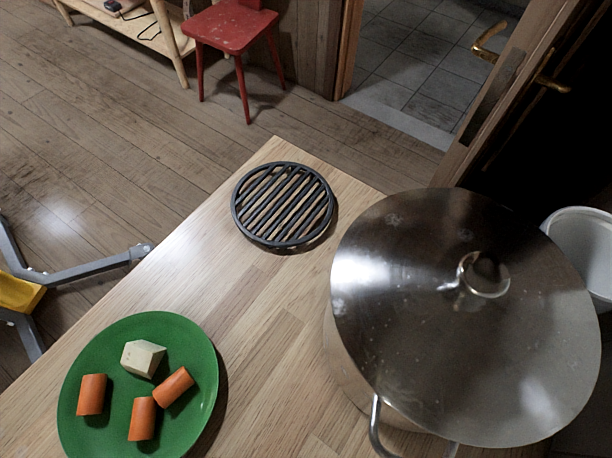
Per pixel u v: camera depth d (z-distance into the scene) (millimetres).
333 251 544
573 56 1212
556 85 542
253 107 2044
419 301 282
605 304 347
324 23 1727
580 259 454
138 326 466
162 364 448
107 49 2316
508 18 2610
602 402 376
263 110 2032
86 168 1781
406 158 1856
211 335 474
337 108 2052
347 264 313
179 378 415
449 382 257
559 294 293
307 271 526
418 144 1911
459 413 251
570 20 480
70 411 411
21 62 2228
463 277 265
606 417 360
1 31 2405
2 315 1282
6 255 1409
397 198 355
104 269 1408
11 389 435
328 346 407
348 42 1784
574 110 1344
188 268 525
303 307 496
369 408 369
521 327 272
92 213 1639
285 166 610
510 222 335
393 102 2089
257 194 578
